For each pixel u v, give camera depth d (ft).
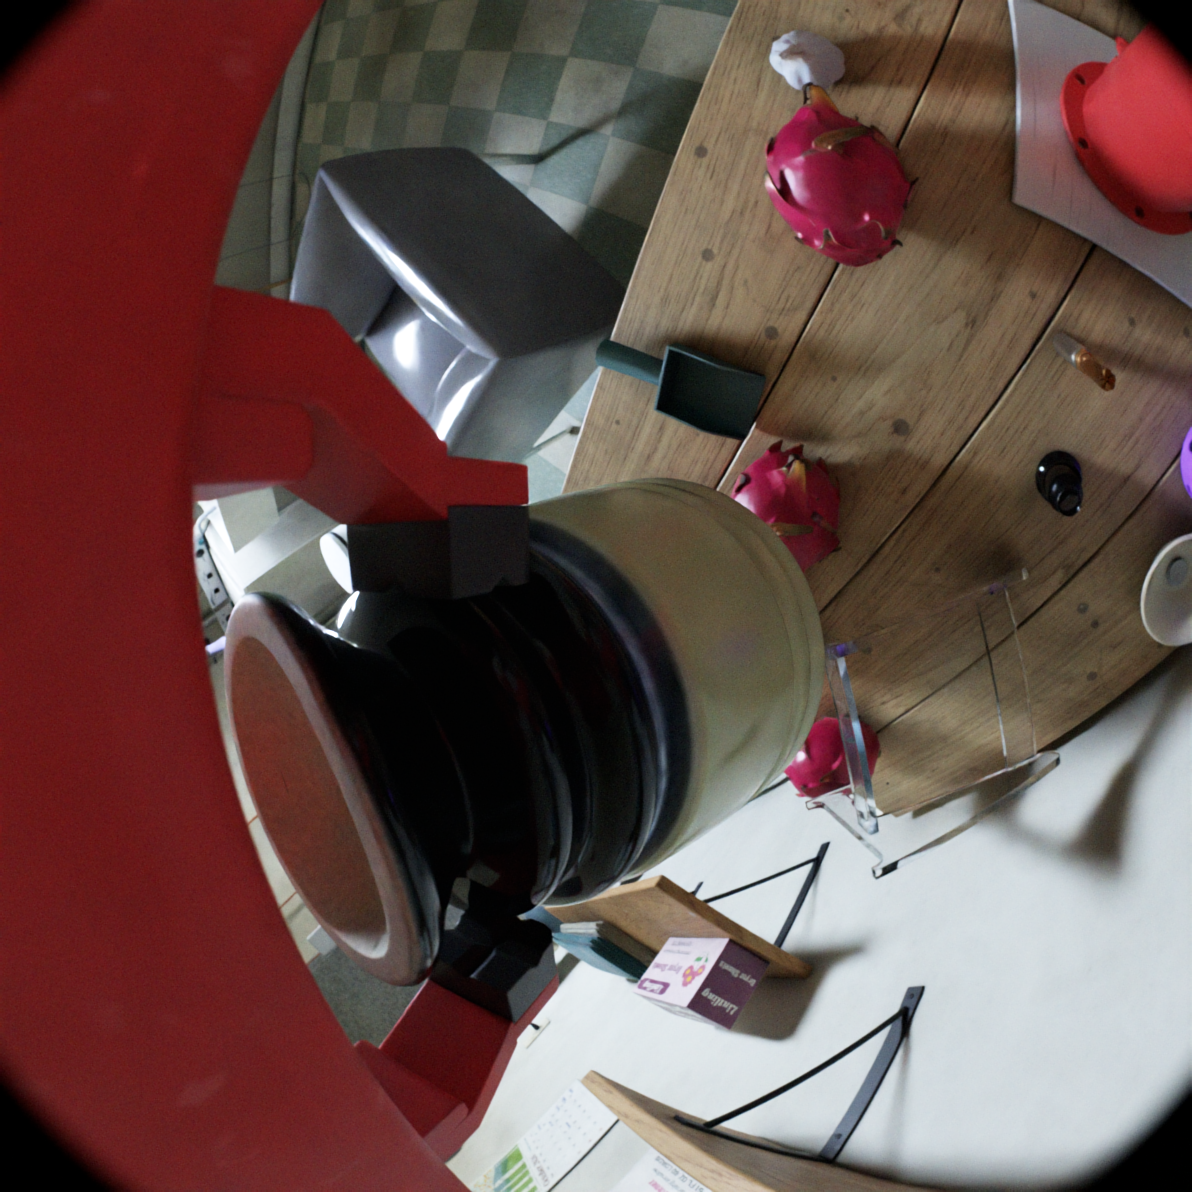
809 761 1.562
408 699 0.204
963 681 1.323
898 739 1.599
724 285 1.158
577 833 0.215
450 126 3.990
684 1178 0.551
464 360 2.813
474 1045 0.184
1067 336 0.659
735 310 1.183
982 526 1.075
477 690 0.205
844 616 1.496
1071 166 0.427
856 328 1.027
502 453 4.006
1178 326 0.442
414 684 0.217
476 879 0.218
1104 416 0.710
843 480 1.271
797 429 1.274
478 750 0.204
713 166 0.967
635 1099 0.814
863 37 0.533
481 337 2.479
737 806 0.322
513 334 2.539
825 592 1.494
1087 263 0.558
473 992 0.206
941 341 0.912
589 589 0.258
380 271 3.303
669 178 1.045
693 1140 0.531
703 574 0.297
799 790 1.619
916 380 1.005
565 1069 2.397
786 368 1.198
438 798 0.181
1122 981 0.360
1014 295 0.732
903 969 1.150
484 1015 0.200
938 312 0.878
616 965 2.407
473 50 3.213
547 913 4.769
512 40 2.997
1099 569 0.876
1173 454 0.595
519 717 0.201
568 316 2.811
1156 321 0.488
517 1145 1.683
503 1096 2.544
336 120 4.557
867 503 1.261
